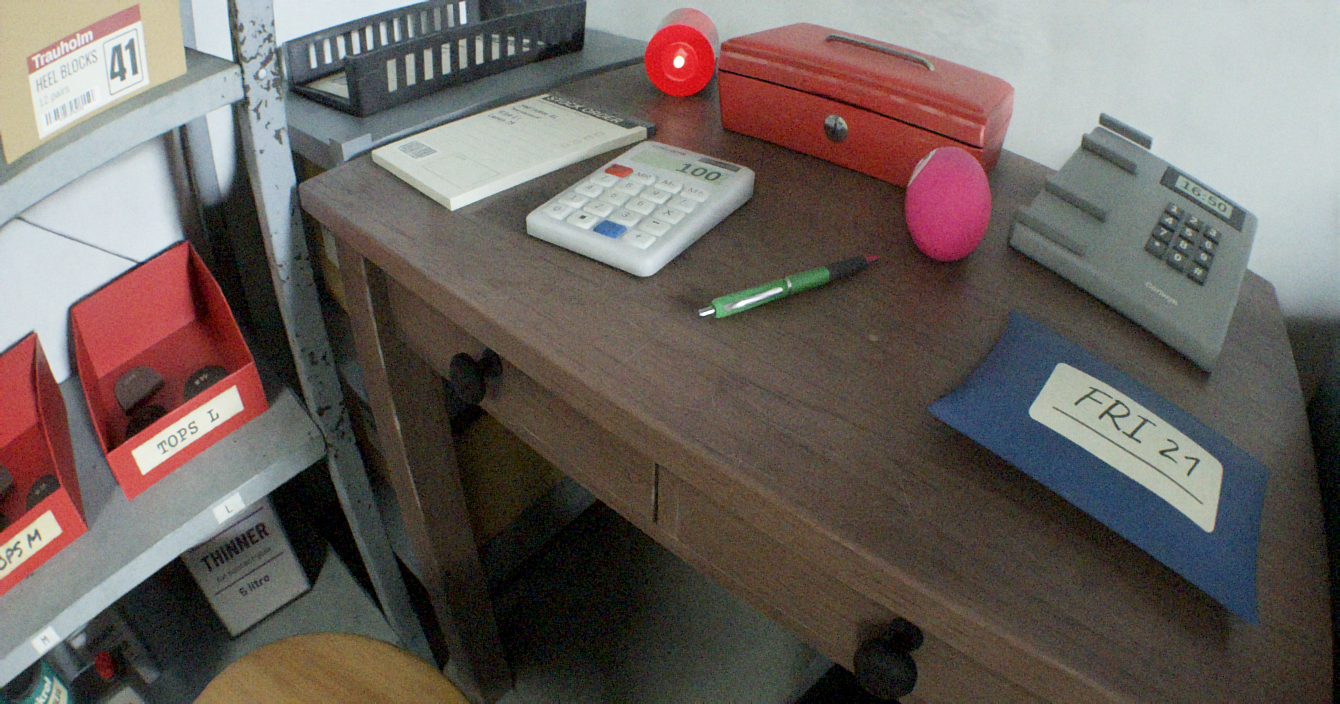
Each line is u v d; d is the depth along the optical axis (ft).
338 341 2.864
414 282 1.362
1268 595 0.690
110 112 1.266
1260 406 1.061
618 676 3.239
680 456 0.992
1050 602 0.748
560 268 1.341
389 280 1.776
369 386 2.055
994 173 1.927
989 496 0.899
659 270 1.347
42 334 2.062
